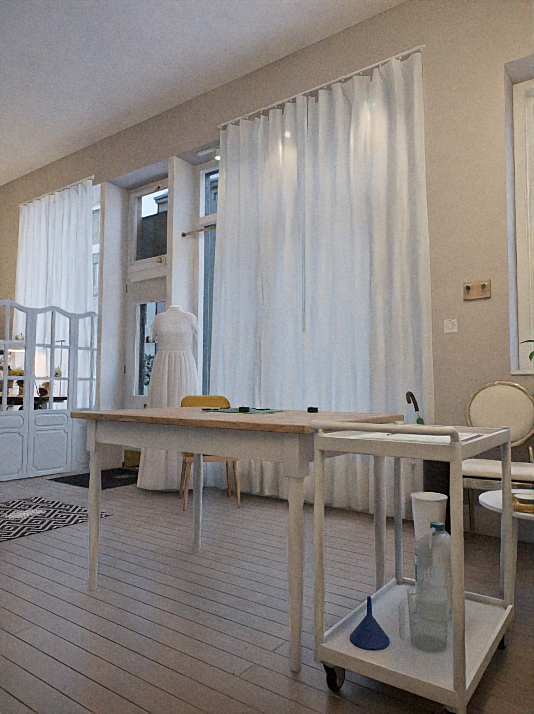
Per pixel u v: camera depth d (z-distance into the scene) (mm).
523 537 2900
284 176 3961
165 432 1944
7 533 2984
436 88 3348
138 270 5479
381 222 3459
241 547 2765
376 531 2095
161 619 1907
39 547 2747
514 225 3232
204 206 5025
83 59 4149
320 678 1527
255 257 4182
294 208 3961
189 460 3594
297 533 1577
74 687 1475
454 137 3262
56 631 1810
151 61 4170
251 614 1952
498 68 3125
